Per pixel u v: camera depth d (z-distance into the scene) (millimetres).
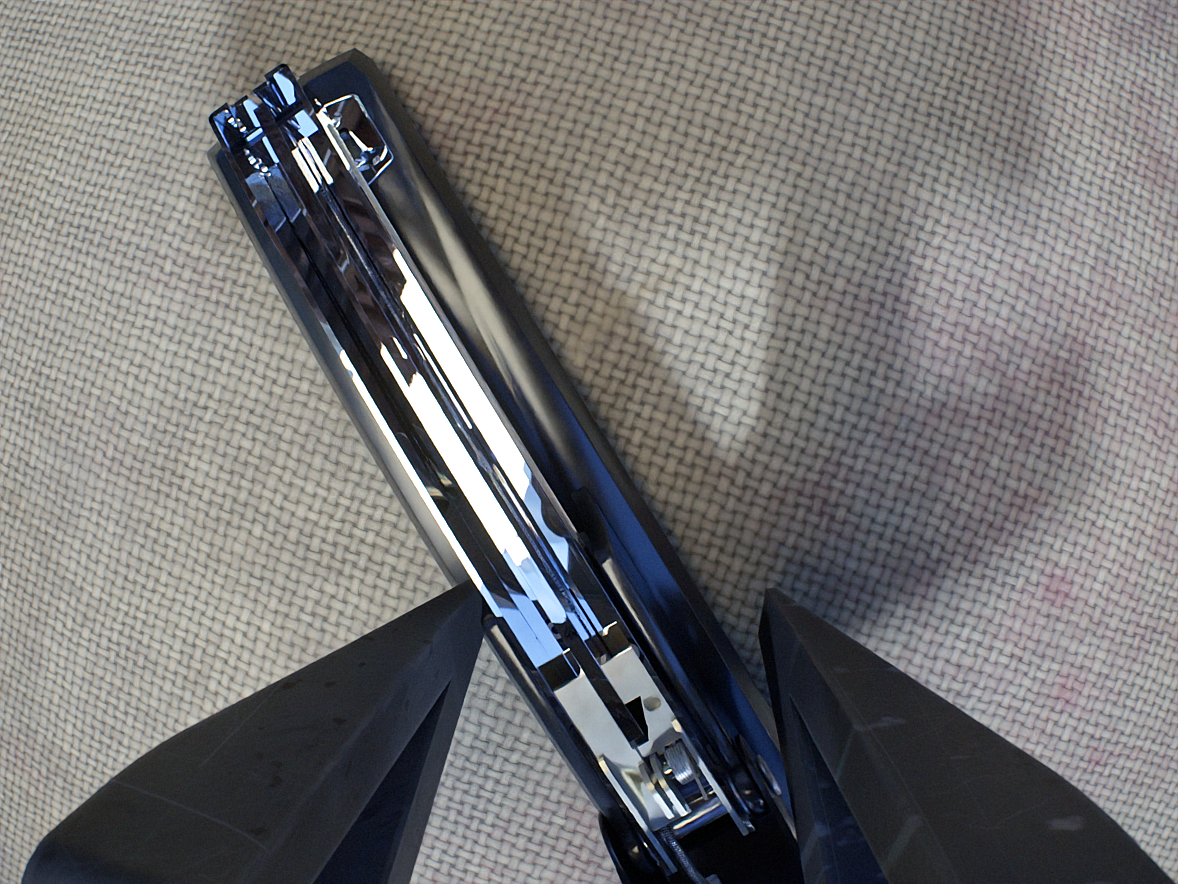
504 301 126
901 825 66
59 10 141
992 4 132
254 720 77
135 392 142
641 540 126
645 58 135
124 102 140
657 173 136
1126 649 134
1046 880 53
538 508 117
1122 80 131
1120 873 52
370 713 81
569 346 137
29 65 142
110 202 141
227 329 140
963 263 133
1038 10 132
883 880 85
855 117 134
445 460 117
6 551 144
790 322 135
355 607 141
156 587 143
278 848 60
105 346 142
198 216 140
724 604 137
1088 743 134
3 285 142
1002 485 134
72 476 143
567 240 137
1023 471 134
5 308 143
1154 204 131
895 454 135
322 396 140
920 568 135
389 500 140
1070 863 55
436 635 101
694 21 134
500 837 140
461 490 117
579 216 137
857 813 77
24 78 142
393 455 128
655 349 137
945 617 135
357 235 117
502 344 126
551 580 111
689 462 137
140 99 140
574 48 135
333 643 141
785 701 107
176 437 142
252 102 108
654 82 135
